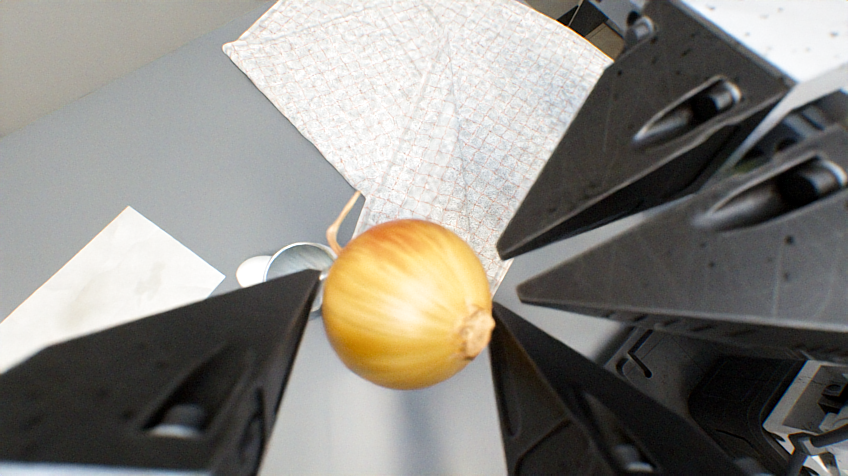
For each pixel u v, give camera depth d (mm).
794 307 53
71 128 380
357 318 73
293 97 397
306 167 387
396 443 312
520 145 411
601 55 469
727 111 64
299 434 309
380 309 71
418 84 421
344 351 78
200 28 547
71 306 326
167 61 415
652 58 74
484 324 78
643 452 55
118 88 399
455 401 326
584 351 348
